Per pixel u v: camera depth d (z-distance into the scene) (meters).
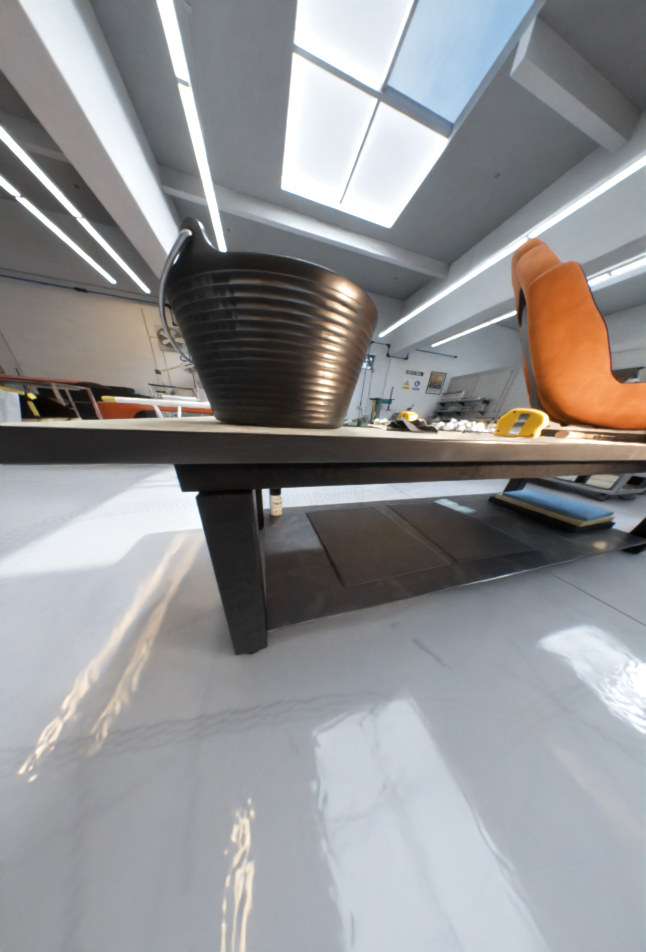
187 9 1.477
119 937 0.247
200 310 0.242
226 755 0.383
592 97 1.706
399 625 0.646
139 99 1.926
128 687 0.468
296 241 3.390
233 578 0.388
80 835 0.305
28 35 0.992
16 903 0.261
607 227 1.997
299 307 0.235
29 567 0.793
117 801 0.332
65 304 3.555
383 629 0.631
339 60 1.707
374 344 5.164
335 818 0.328
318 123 2.096
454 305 3.575
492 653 0.581
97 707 0.435
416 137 2.159
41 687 0.461
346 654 0.559
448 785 0.364
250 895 0.273
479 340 5.843
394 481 0.398
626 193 1.886
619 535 1.074
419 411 6.427
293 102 1.965
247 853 0.299
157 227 2.127
